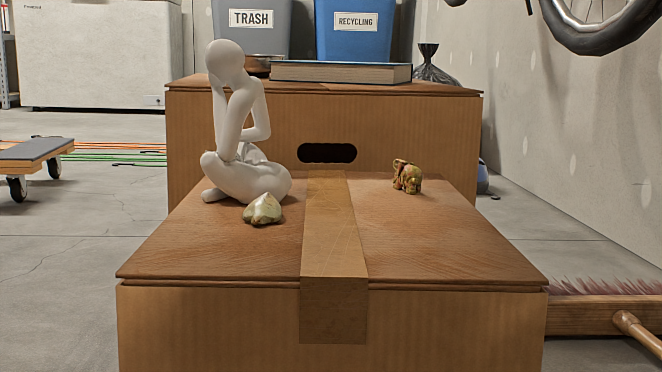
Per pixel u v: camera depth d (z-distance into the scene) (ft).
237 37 14.392
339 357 1.503
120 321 1.474
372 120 3.034
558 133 6.696
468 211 2.115
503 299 1.483
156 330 1.481
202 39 16.698
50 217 5.812
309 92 2.975
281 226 1.872
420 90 3.034
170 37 14.717
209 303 1.469
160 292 1.462
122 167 8.319
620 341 3.566
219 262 1.541
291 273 1.477
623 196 5.377
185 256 1.579
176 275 1.457
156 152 9.594
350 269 1.506
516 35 8.009
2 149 7.167
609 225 5.604
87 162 8.609
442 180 2.631
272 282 1.463
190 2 16.489
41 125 12.417
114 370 3.096
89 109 15.839
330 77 3.432
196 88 2.928
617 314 3.512
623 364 3.300
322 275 1.460
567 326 3.526
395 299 1.477
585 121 6.087
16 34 14.444
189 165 2.986
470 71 10.064
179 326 1.480
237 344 1.491
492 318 1.492
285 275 1.463
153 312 1.471
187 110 2.932
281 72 3.506
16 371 3.072
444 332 1.496
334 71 3.419
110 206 6.267
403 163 2.408
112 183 7.326
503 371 1.521
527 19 7.644
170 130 2.943
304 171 2.750
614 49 3.455
